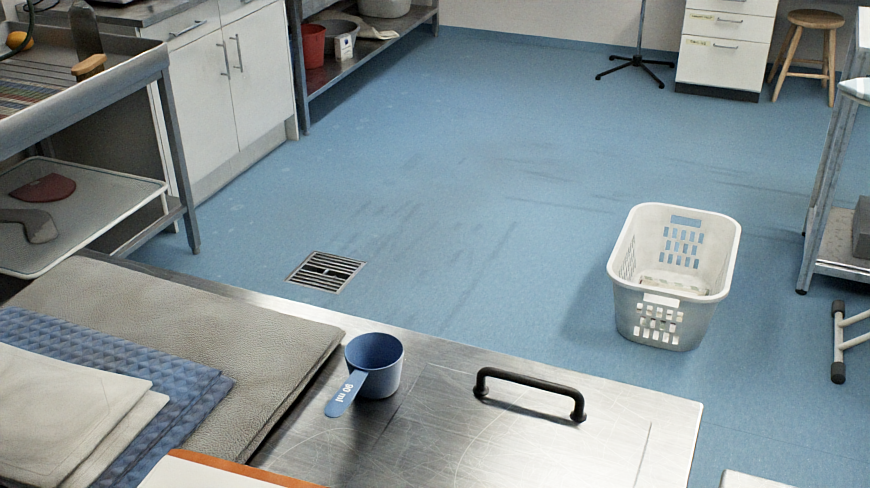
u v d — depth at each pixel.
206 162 3.525
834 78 4.444
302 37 4.395
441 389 0.832
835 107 3.052
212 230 3.447
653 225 3.089
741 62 4.417
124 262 1.056
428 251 3.287
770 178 3.788
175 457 0.492
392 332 0.926
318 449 0.775
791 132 4.221
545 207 3.580
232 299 0.955
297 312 0.960
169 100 2.945
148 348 0.851
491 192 3.702
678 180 3.781
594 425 0.786
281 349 0.877
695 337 2.690
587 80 4.881
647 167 3.897
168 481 0.476
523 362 0.879
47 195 3.002
